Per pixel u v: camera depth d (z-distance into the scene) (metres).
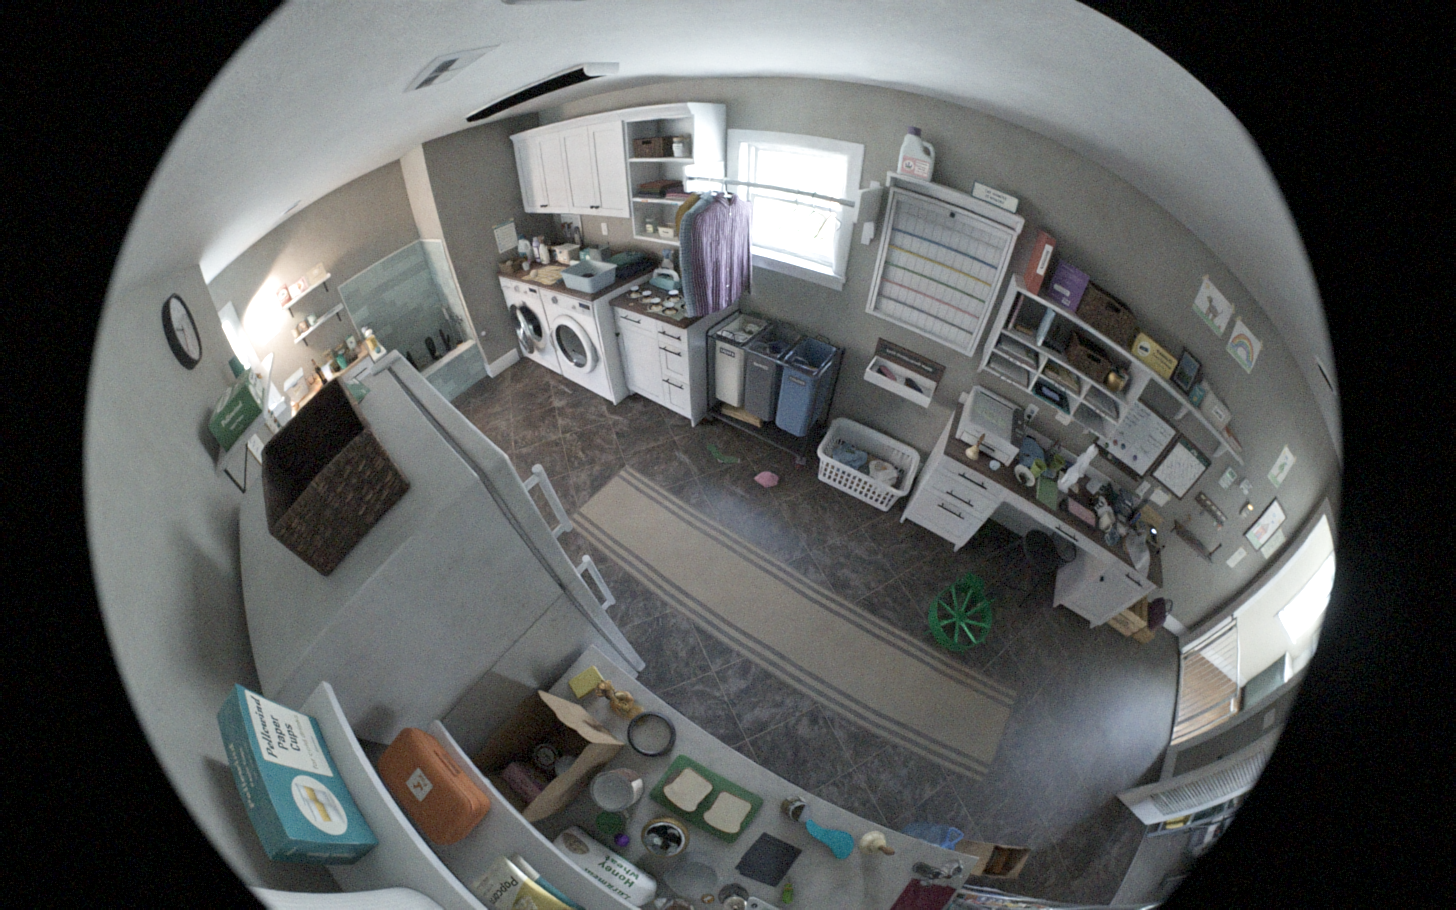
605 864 0.591
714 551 2.340
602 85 1.528
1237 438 0.706
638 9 0.417
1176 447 1.136
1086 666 1.584
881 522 2.459
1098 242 1.014
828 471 2.568
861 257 1.964
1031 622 1.884
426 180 2.004
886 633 1.962
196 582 0.218
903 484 2.443
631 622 2.043
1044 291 1.341
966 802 1.233
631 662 1.648
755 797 0.806
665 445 2.914
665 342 2.565
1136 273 0.934
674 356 2.617
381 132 0.793
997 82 0.505
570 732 0.924
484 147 2.186
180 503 0.235
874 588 2.155
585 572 2.238
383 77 0.311
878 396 2.517
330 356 2.359
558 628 0.982
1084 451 1.680
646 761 0.883
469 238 2.607
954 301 1.771
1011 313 1.485
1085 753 1.181
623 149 1.948
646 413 3.147
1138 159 0.369
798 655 1.912
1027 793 1.153
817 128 1.553
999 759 1.357
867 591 2.145
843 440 2.947
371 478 0.475
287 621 0.353
